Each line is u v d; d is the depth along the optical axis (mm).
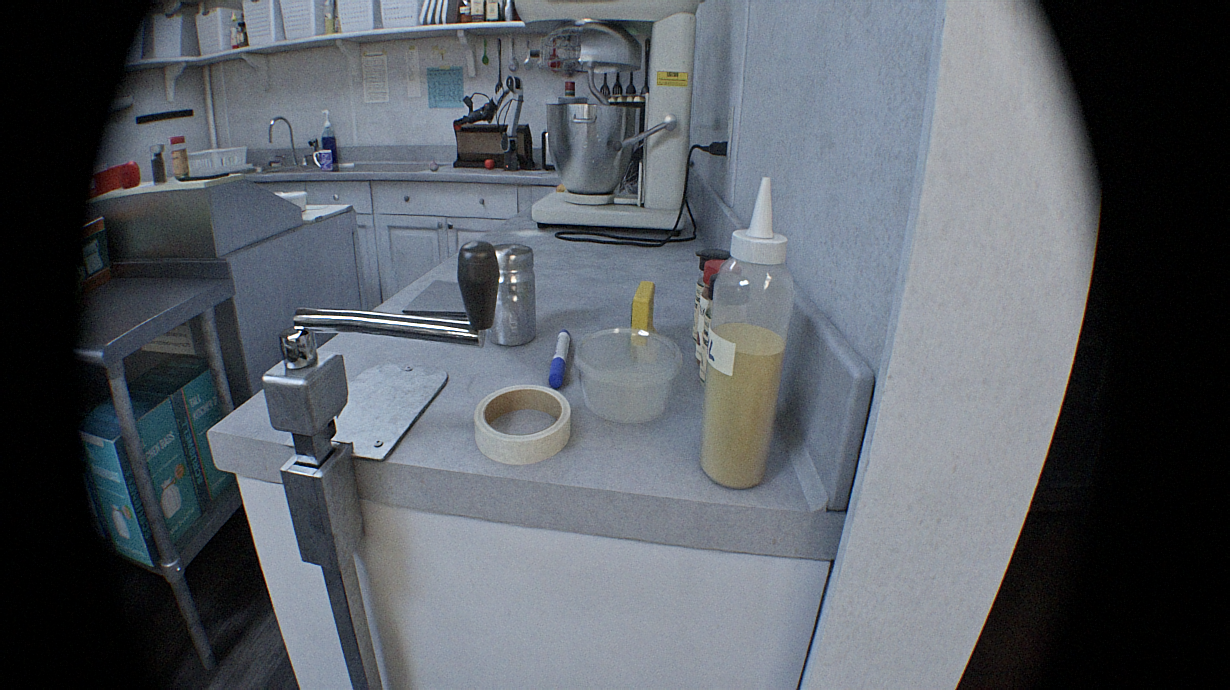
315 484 372
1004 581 1491
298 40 2861
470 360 591
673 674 450
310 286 1634
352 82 3157
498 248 622
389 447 422
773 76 685
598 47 1176
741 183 912
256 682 1156
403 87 3130
